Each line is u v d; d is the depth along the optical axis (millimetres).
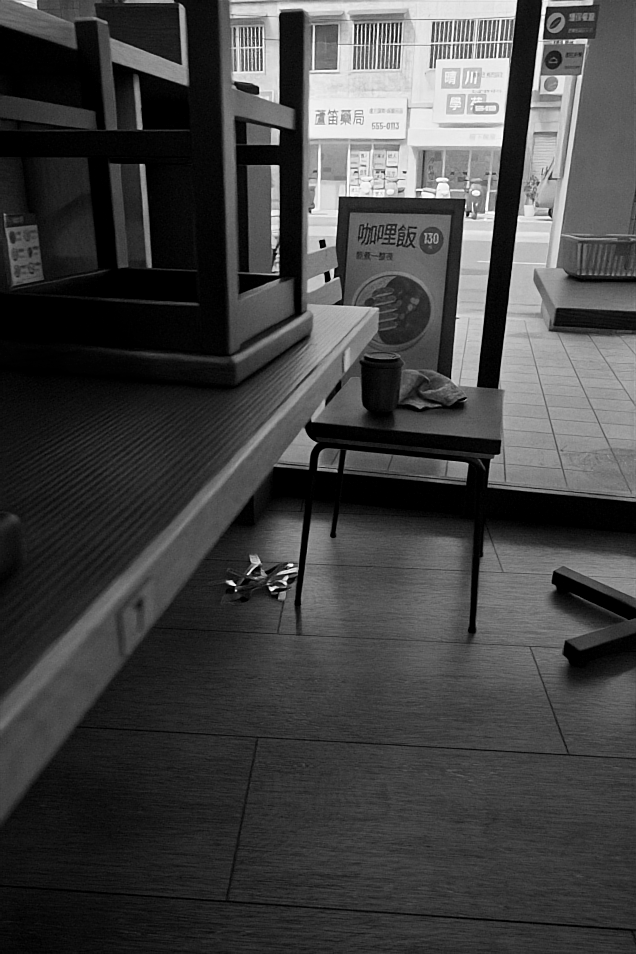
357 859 1058
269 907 986
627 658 1518
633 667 1490
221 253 714
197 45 649
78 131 714
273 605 1689
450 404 1597
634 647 1555
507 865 1052
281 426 679
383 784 1190
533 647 1550
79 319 790
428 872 1039
